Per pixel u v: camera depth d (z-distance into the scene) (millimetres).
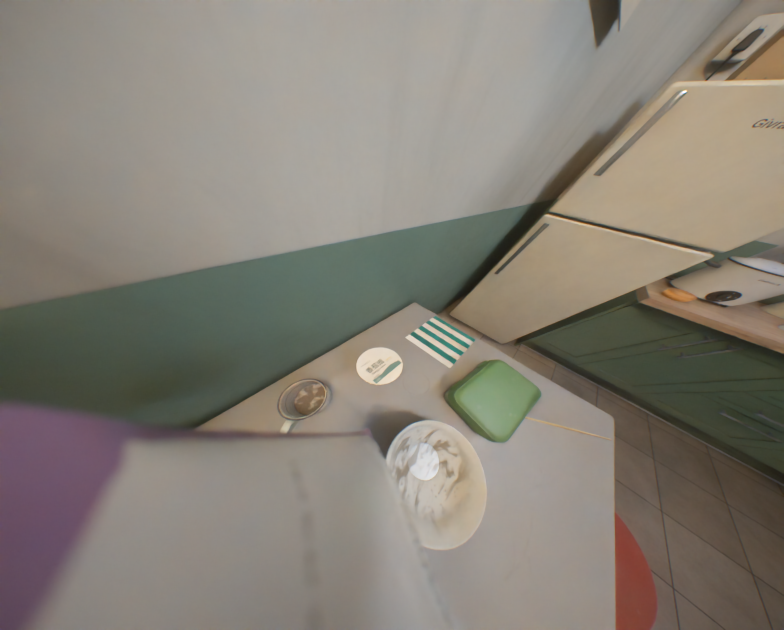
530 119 282
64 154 78
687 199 496
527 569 245
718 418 864
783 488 901
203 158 103
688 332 735
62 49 64
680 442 1008
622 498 794
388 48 118
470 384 372
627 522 738
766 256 767
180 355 190
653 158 490
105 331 132
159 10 69
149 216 106
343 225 202
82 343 129
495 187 388
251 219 140
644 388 988
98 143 81
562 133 403
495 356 515
